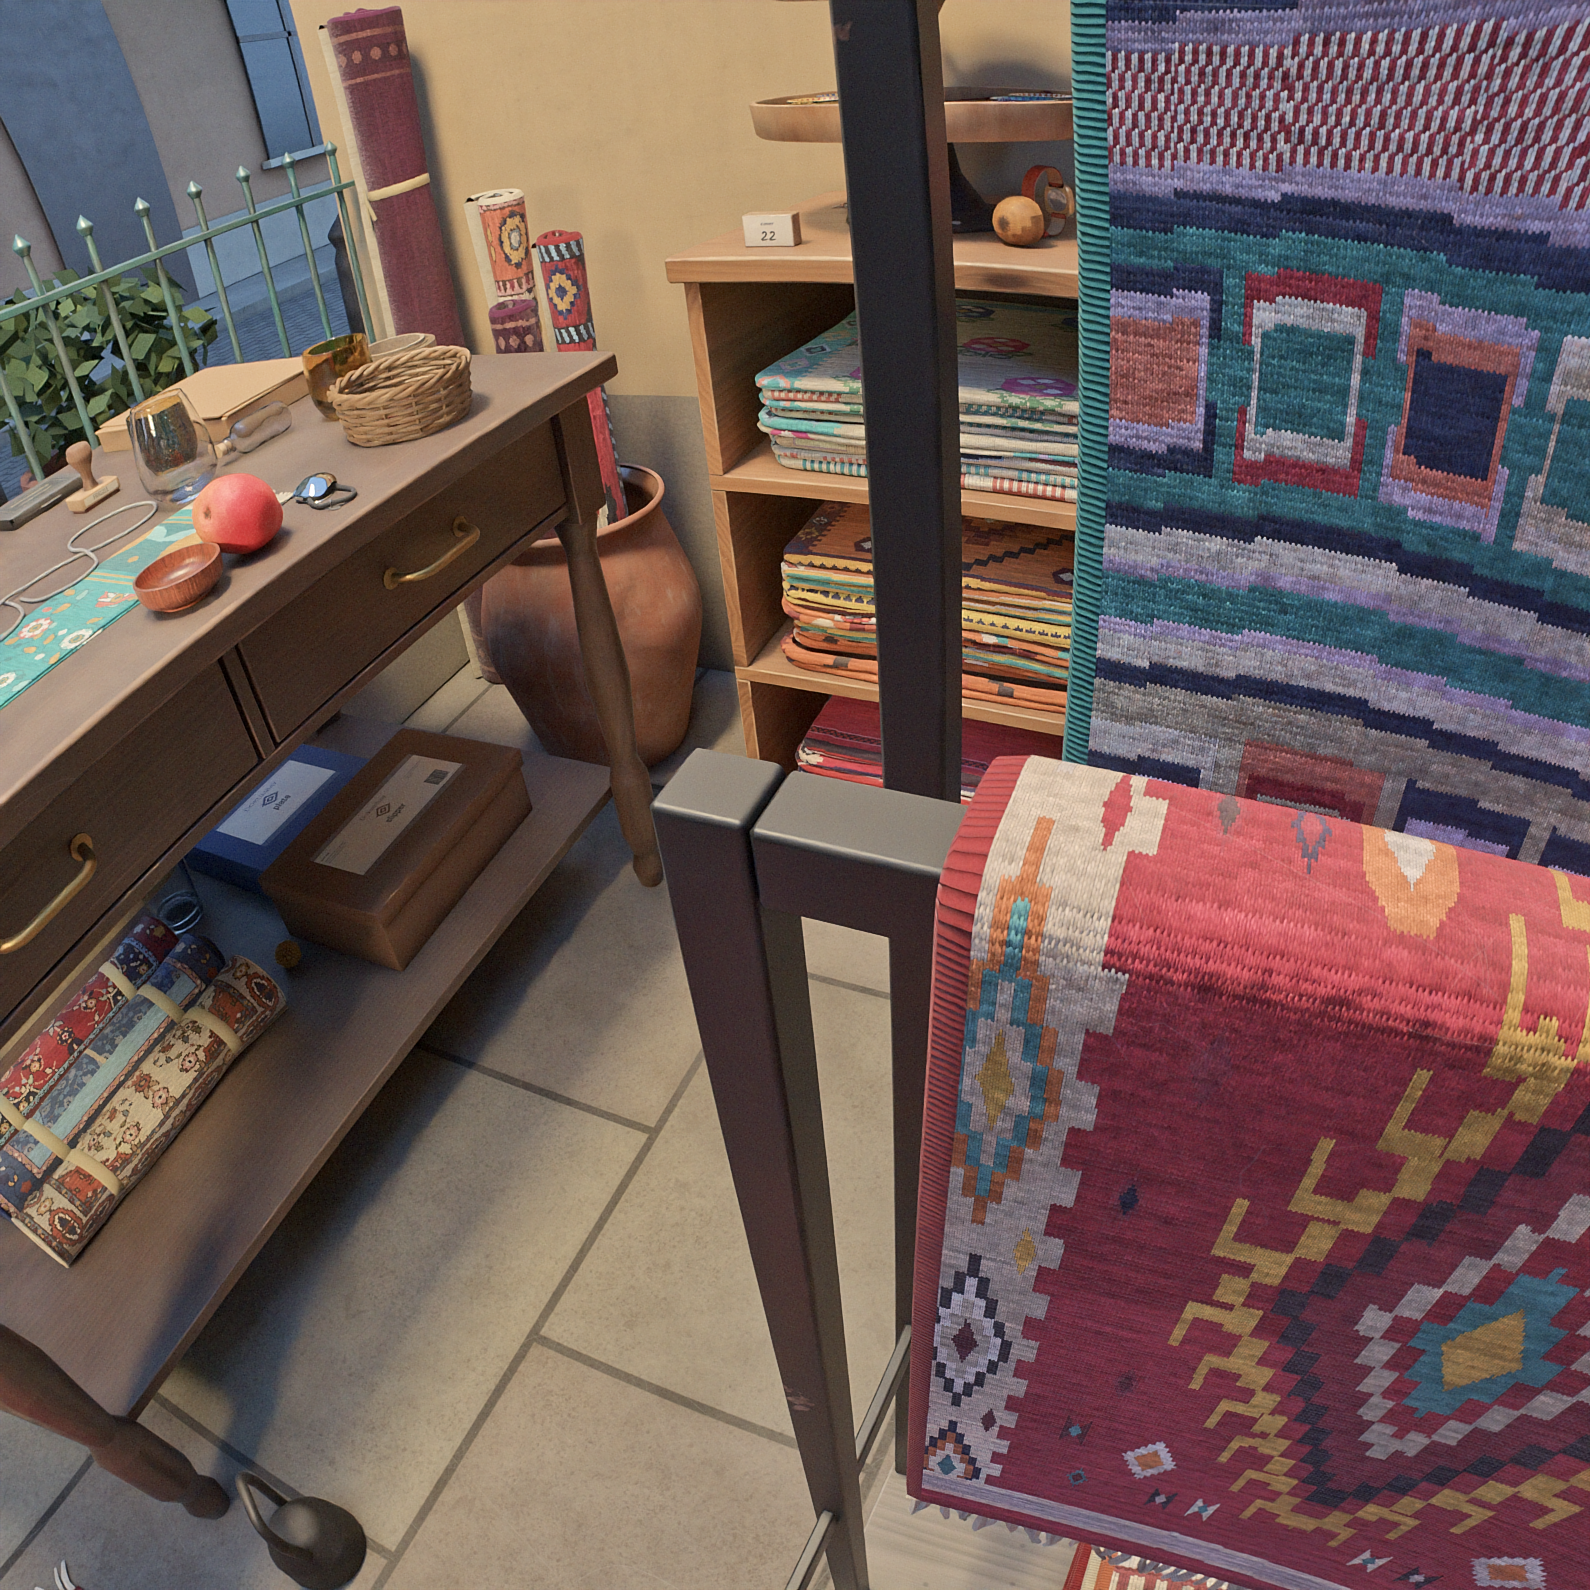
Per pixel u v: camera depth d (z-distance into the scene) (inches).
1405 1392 8.88
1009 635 49.84
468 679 85.68
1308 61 6.64
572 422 46.88
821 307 55.03
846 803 8.55
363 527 35.37
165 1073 44.23
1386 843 7.00
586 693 66.99
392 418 39.36
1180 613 10.49
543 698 67.90
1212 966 6.77
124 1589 35.57
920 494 11.60
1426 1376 8.56
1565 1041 5.83
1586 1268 6.79
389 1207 50.05
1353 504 8.87
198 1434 40.77
